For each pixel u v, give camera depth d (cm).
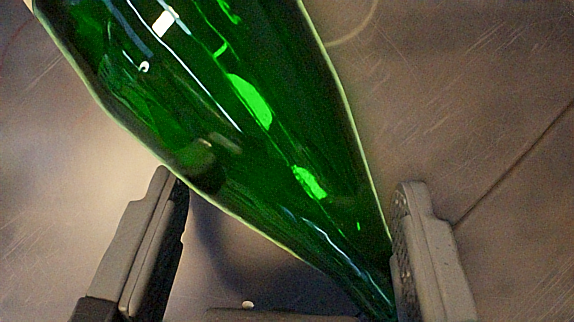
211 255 20.2
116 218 20.0
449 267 12.9
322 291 20.4
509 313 20.7
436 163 20.5
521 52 20.6
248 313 7.8
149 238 13.3
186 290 20.2
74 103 20.0
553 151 20.7
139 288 11.8
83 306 10.8
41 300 19.9
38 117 19.9
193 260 20.2
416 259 13.3
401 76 20.4
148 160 20.1
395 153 20.4
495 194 20.6
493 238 20.6
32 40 19.9
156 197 14.9
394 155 20.4
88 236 20.0
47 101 19.9
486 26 20.6
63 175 20.0
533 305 20.7
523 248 20.7
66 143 20.0
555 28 20.7
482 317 20.6
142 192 20.1
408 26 20.4
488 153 20.6
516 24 20.6
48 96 19.9
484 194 20.7
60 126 19.9
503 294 20.6
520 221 20.6
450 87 20.5
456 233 20.6
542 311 20.7
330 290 20.4
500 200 20.6
